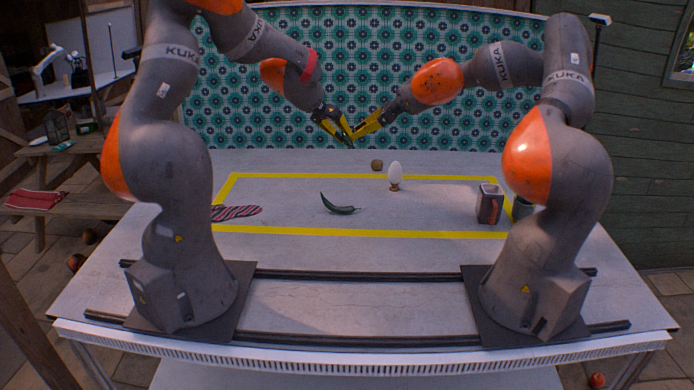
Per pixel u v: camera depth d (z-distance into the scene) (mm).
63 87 4431
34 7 5739
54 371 971
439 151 1785
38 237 2463
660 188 1908
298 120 1751
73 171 2818
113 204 2261
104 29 4721
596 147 648
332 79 1654
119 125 700
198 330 827
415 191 1450
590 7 1471
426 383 1439
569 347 786
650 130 1740
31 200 2255
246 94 1699
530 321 809
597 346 774
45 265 2353
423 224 1256
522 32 1499
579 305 773
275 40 959
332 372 818
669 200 1946
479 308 886
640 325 806
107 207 2228
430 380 1451
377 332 867
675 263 2190
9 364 1602
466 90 1646
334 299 963
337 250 1141
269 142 1809
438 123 1728
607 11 1469
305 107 1144
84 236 2526
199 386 1408
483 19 1488
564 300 724
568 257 736
